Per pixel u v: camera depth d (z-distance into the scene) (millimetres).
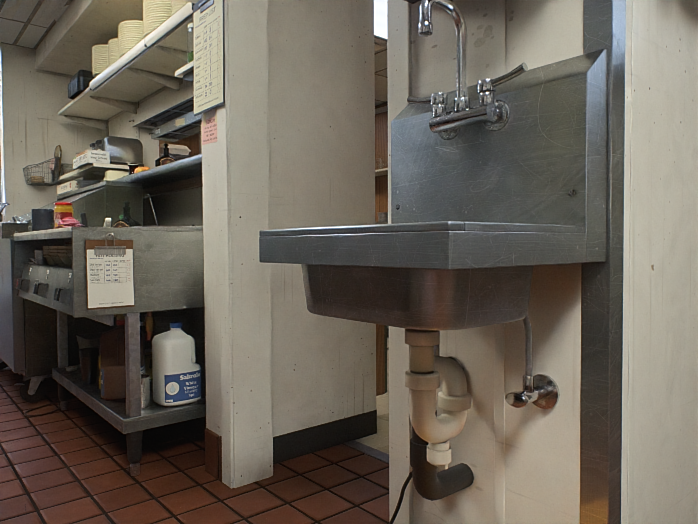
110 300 1844
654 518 993
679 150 1032
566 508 928
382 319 761
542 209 873
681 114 1034
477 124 965
